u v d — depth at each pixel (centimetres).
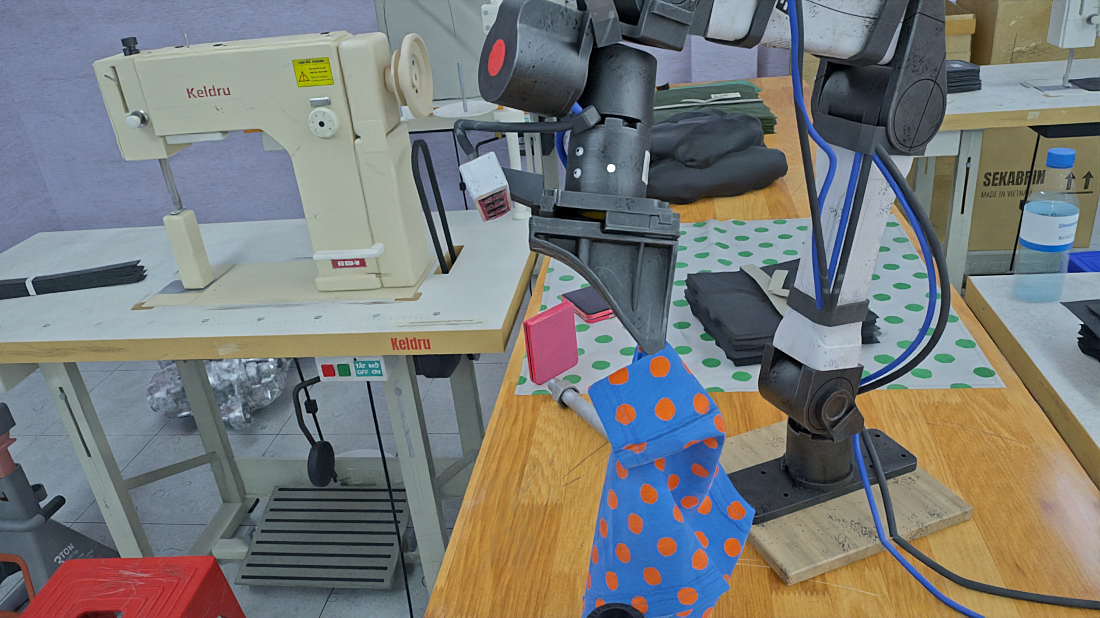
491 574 79.3
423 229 147.4
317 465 148.7
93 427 157.8
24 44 377.1
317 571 182.5
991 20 282.0
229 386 240.8
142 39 368.9
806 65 293.5
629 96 55.7
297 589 187.9
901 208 308.1
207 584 129.3
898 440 91.6
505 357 275.3
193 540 206.8
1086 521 77.7
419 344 128.4
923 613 70.1
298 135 132.6
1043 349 105.2
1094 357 101.9
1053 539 76.1
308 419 252.7
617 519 62.6
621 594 63.4
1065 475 83.7
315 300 141.6
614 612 55.1
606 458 93.9
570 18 53.2
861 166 66.6
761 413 98.8
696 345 114.8
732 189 165.8
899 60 63.7
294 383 273.6
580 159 56.2
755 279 121.7
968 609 69.1
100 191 406.9
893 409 96.9
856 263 72.3
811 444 79.7
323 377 135.3
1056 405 96.6
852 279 72.8
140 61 130.3
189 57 129.0
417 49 131.8
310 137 132.5
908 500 80.4
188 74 130.3
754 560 77.6
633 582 62.4
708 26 56.1
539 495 89.2
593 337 119.8
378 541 186.5
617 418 57.6
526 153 286.1
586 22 53.1
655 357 57.1
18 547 175.1
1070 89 216.5
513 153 162.2
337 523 191.7
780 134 205.1
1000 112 205.0
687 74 345.6
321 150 133.3
